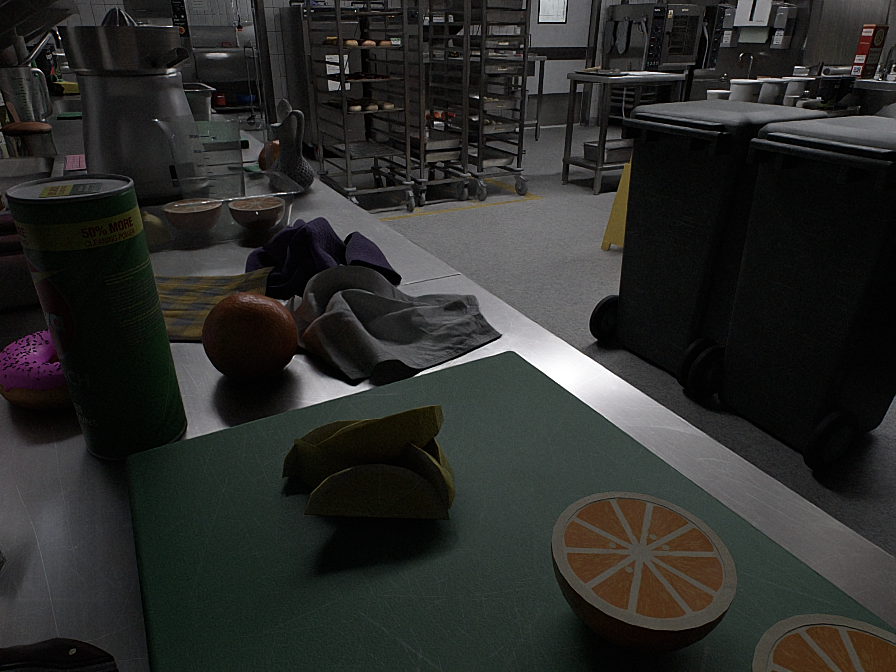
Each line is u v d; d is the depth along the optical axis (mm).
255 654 261
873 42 3654
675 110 1987
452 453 385
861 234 1545
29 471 399
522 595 289
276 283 686
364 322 583
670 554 265
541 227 3970
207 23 8912
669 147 2024
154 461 377
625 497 296
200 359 534
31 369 448
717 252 1985
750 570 303
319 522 331
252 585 293
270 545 316
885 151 1413
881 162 1401
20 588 315
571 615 279
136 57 930
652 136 2018
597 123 8182
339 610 281
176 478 363
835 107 3630
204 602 285
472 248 3584
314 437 368
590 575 254
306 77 5485
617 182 5153
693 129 1849
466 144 4371
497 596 288
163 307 623
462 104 4226
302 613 279
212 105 9374
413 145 4411
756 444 1896
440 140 4619
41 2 1718
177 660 258
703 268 2026
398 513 323
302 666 256
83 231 341
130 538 347
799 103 3472
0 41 2675
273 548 314
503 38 4204
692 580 252
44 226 335
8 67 1595
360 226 896
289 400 476
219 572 300
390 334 565
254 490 354
